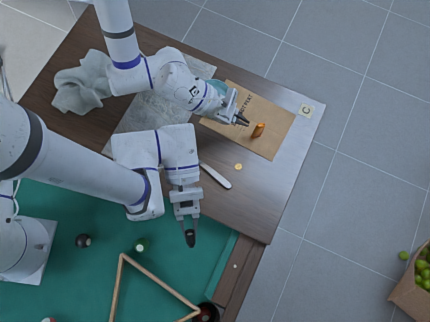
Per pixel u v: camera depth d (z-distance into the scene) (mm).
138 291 1167
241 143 1267
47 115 1257
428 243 1876
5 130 448
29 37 2309
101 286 1165
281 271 1967
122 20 933
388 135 2260
